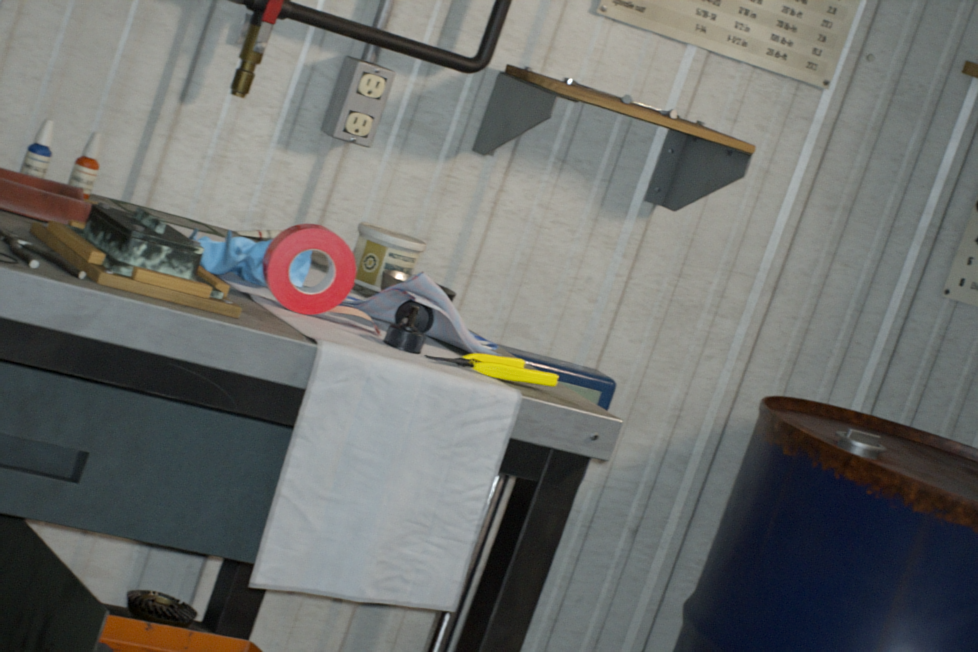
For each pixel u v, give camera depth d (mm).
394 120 3531
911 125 3876
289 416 2785
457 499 2863
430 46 3473
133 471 2732
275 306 2912
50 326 2625
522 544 2942
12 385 2653
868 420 3921
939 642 3394
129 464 2728
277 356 2736
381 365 2786
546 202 3656
